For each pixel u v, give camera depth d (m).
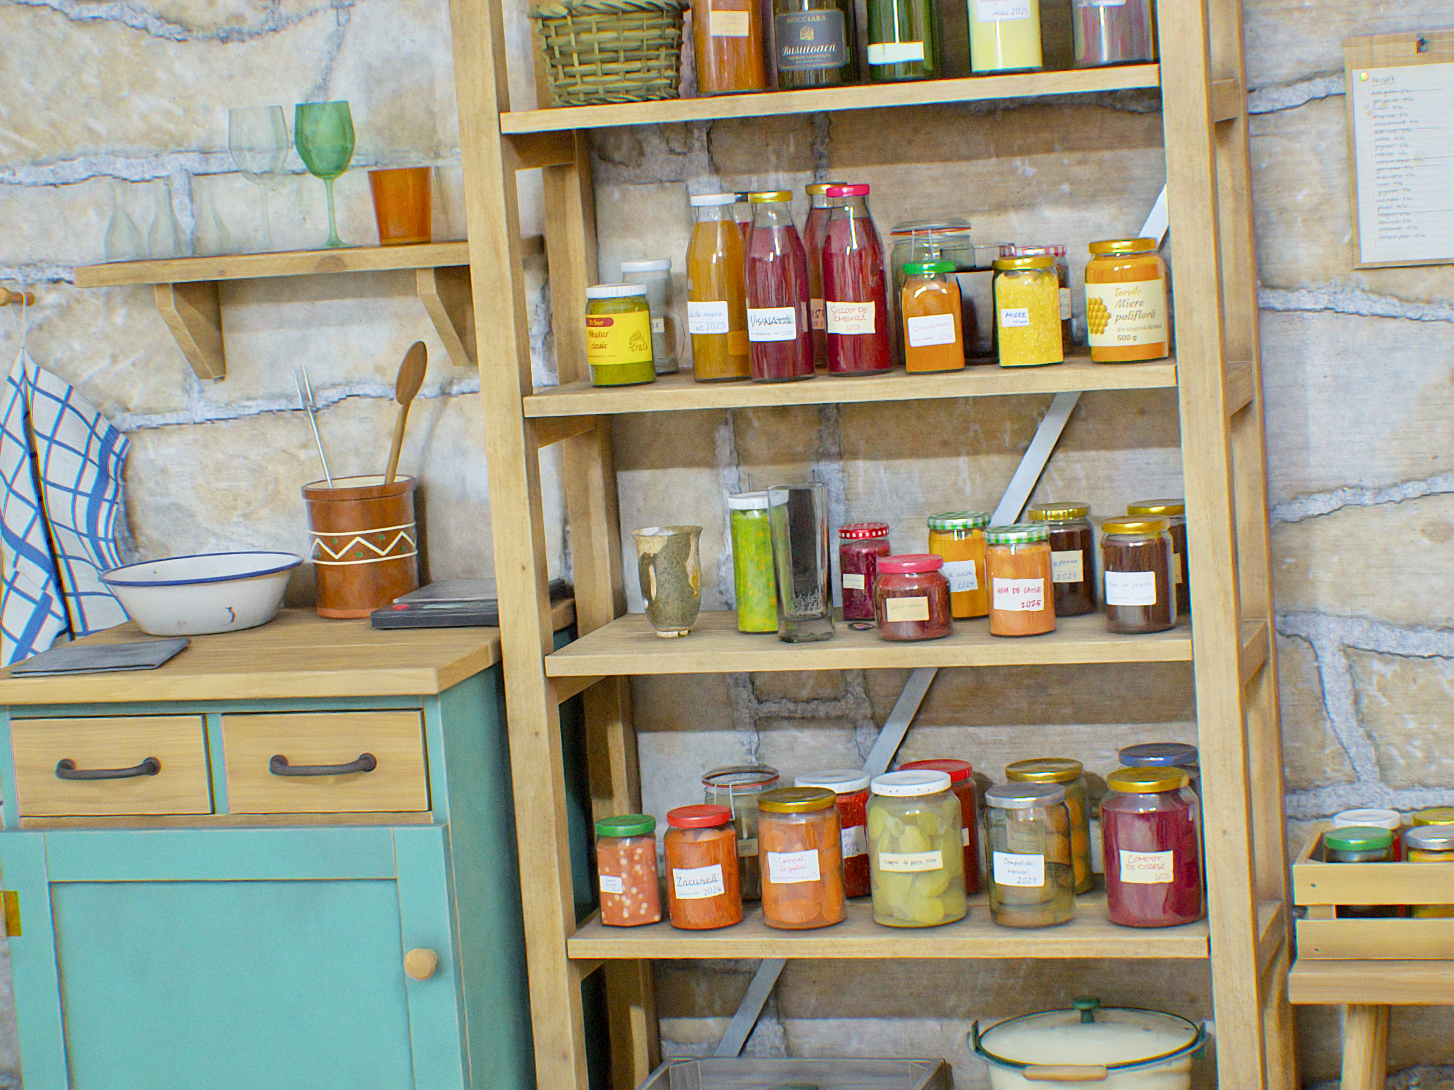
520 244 3.764
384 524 4.020
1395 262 3.769
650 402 3.711
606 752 4.048
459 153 4.058
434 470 4.119
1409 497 3.814
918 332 3.646
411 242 4.048
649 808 4.105
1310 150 3.788
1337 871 3.602
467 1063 3.721
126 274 4.023
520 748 3.804
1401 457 3.807
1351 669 3.858
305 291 4.132
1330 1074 3.928
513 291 3.738
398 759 3.693
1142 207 3.848
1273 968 3.868
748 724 4.057
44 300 4.227
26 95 4.195
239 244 4.150
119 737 3.779
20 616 4.197
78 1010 3.832
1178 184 3.522
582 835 4.098
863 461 3.974
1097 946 3.660
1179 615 3.748
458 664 3.698
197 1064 3.801
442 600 3.967
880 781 3.775
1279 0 3.776
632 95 3.752
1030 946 3.680
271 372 4.159
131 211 4.180
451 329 3.997
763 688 4.048
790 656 3.708
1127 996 3.979
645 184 4.000
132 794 3.784
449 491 4.118
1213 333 3.533
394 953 3.718
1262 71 3.791
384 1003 3.729
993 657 3.647
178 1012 3.798
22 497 4.185
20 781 3.819
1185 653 3.591
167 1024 3.804
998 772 3.981
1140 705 3.926
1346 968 3.582
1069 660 3.625
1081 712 3.947
